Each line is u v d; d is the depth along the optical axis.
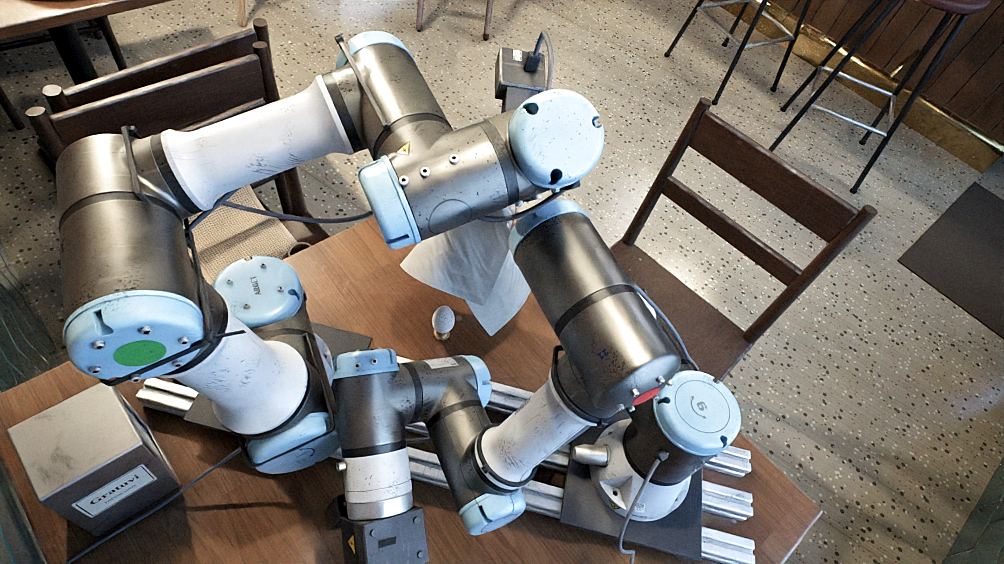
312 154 0.450
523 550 0.737
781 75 2.919
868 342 2.003
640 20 3.025
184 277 0.389
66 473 0.580
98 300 0.346
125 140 0.416
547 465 0.794
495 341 0.907
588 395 0.452
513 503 0.546
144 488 0.670
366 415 0.548
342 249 0.965
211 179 0.431
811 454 1.723
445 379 0.602
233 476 0.737
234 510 0.714
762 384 1.839
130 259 0.366
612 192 2.245
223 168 0.429
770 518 0.809
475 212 0.405
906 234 2.359
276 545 0.699
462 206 0.396
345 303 0.907
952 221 2.443
